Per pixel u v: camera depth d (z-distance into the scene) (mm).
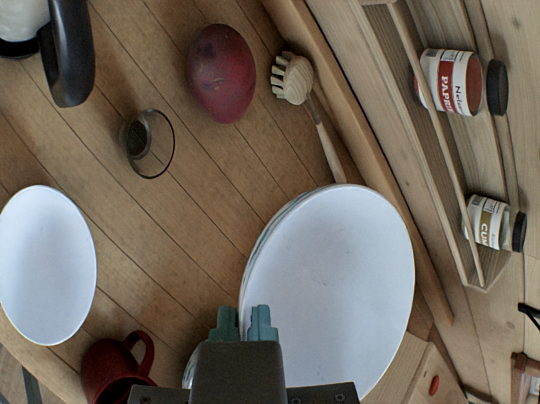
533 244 465
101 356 387
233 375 127
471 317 816
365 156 600
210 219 495
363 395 252
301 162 571
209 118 472
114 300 425
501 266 502
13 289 319
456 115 410
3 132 319
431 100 341
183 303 483
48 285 357
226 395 119
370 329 275
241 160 508
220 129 484
